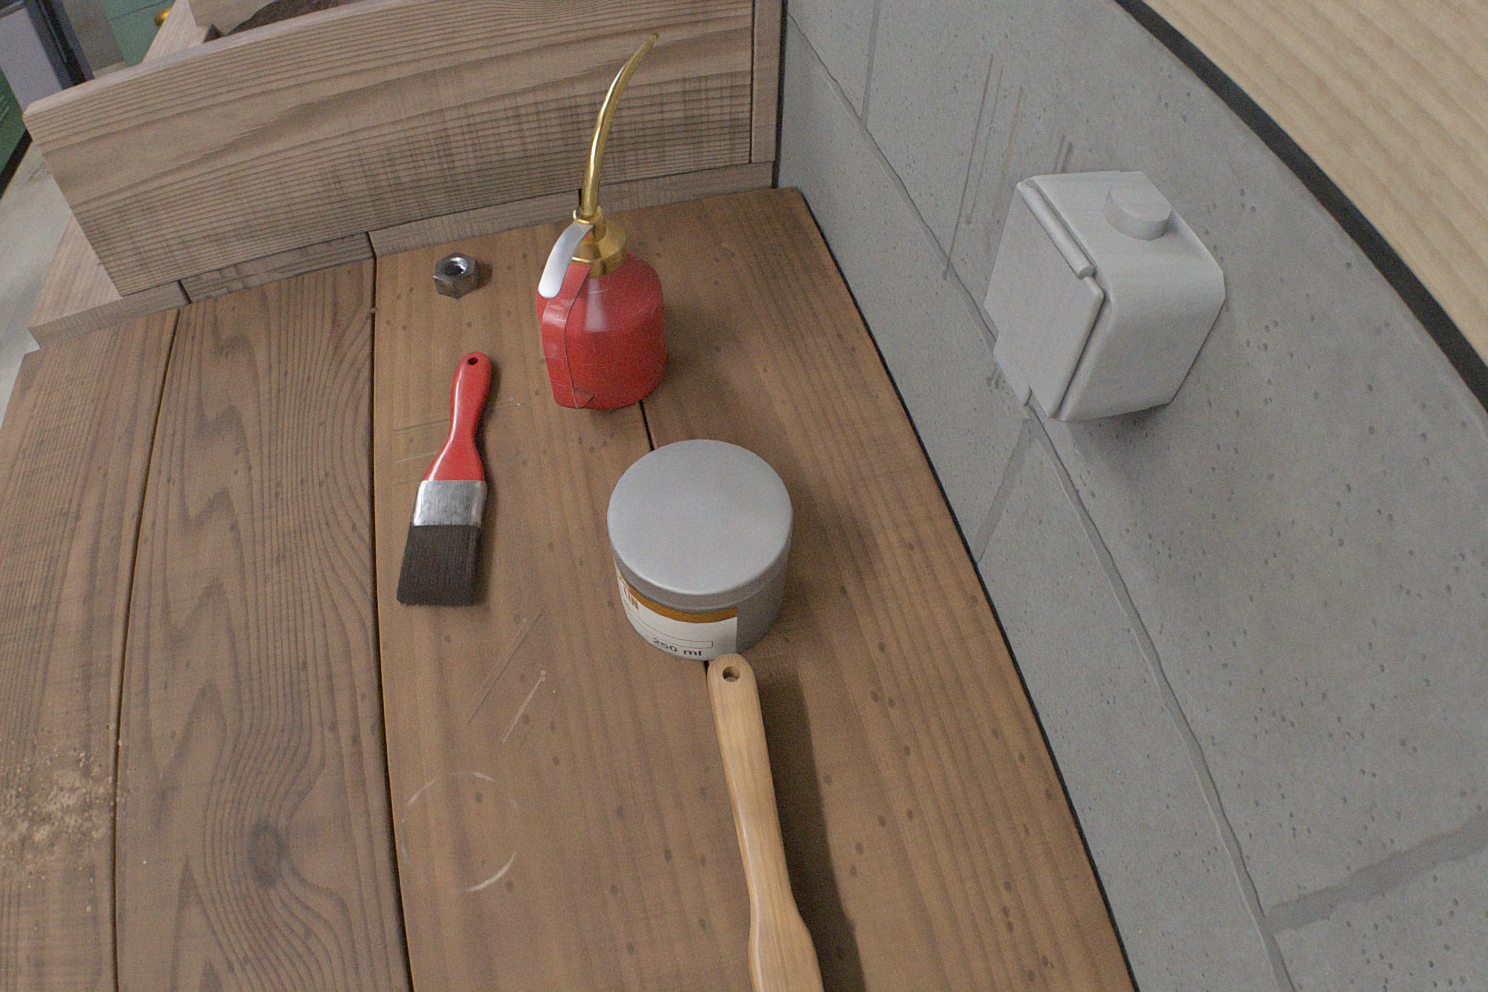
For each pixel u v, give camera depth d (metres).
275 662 0.486
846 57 0.554
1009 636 0.501
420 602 0.502
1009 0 0.346
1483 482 0.177
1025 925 0.407
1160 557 0.338
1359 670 0.232
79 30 2.582
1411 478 0.202
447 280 0.633
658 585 0.428
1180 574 0.325
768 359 0.608
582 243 0.505
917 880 0.422
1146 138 0.286
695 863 0.428
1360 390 0.216
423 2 0.571
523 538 0.532
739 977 0.397
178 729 0.462
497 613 0.505
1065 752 0.451
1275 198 0.232
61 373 0.620
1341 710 0.242
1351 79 0.167
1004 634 0.508
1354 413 0.220
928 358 0.542
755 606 0.456
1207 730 0.320
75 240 0.750
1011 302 0.314
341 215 0.701
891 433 0.573
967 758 0.456
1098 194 0.281
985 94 0.392
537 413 0.584
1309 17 0.173
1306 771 0.262
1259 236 0.243
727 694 0.436
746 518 0.448
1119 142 0.302
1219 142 0.249
